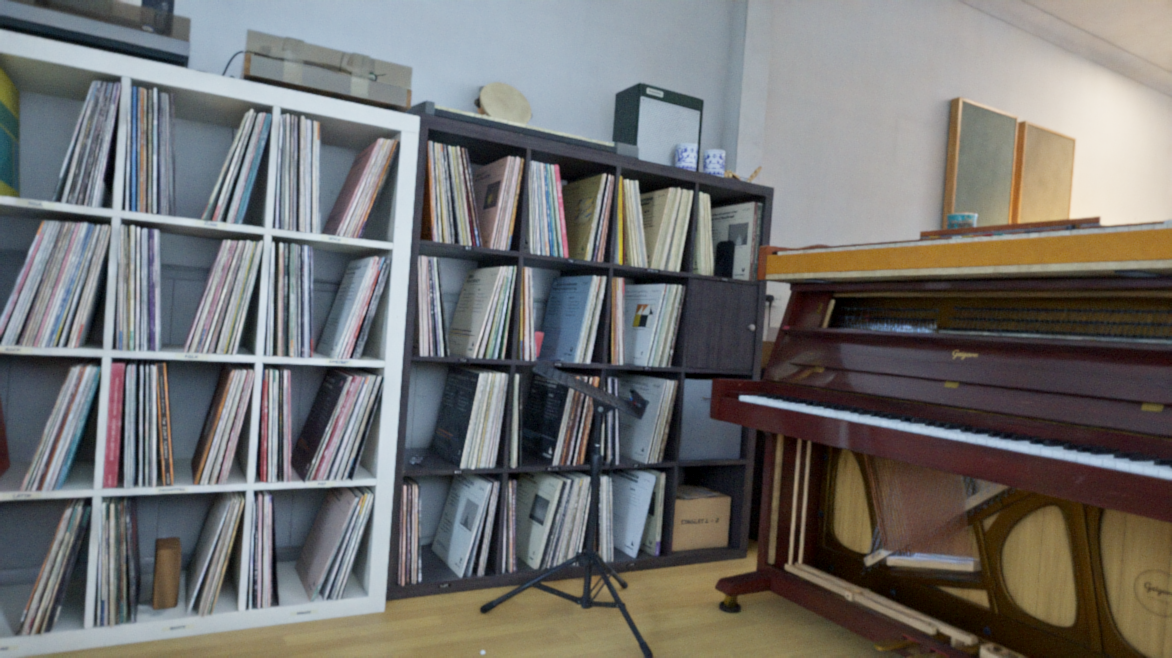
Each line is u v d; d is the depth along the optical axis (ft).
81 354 5.992
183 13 7.649
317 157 6.828
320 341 7.815
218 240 7.897
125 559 6.227
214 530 6.764
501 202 8.058
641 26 10.380
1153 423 4.929
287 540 8.324
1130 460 4.741
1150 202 17.524
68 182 5.904
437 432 8.762
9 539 7.089
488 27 9.277
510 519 8.245
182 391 7.751
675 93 9.521
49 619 5.976
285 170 6.654
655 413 9.114
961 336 6.320
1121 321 5.984
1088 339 6.124
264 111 6.841
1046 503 6.436
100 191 6.014
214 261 6.934
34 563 7.193
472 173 9.256
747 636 7.329
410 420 8.956
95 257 6.023
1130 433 5.047
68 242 5.917
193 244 7.783
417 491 7.726
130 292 6.154
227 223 6.472
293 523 8.348
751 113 10.963
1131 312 5.875
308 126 6.764
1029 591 6.586
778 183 11.757
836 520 8.506
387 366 7.201
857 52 12.502
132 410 6.190
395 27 8.714
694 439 9.518
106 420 6.099
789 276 7.931
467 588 7.987
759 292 9.847
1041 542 6.521
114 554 6.183
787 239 11.902
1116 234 5.189
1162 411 4.928
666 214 9.116
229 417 6.525
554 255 8.383
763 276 8.253
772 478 8.266
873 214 12.864
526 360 8.256
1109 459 4.750
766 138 11.595
